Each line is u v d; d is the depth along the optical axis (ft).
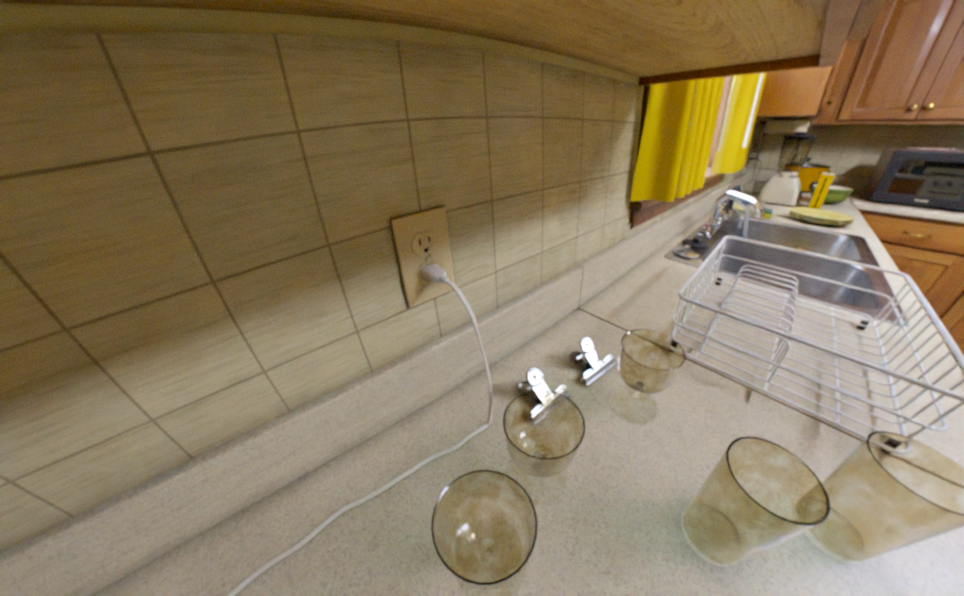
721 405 1.149
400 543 0.822
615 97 1.547
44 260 0.460
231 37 0.540
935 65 3.386
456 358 1.368
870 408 0.992
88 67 0.417
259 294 0.782
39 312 0.475
